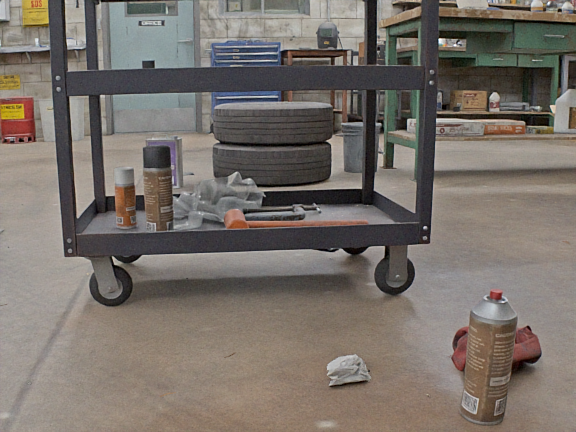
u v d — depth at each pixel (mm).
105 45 5995
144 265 1576
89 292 1368
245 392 902
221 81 1140
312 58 6162
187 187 2808
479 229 1882
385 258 1291
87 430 797
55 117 1134
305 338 1096
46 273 1515
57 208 2365
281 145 2775
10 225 2074
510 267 1476
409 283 1295
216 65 5630
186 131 6473
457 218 2047
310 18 6076
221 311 1241
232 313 1229
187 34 6177
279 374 958
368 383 917
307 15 6122
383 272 1286
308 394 890
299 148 2744
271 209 1531
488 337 754
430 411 825
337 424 804
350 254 1641
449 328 1115
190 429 801
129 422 819
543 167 3287
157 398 887
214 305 1276
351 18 6100
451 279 1402
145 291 1372
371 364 982
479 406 776
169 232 1196
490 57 5583
